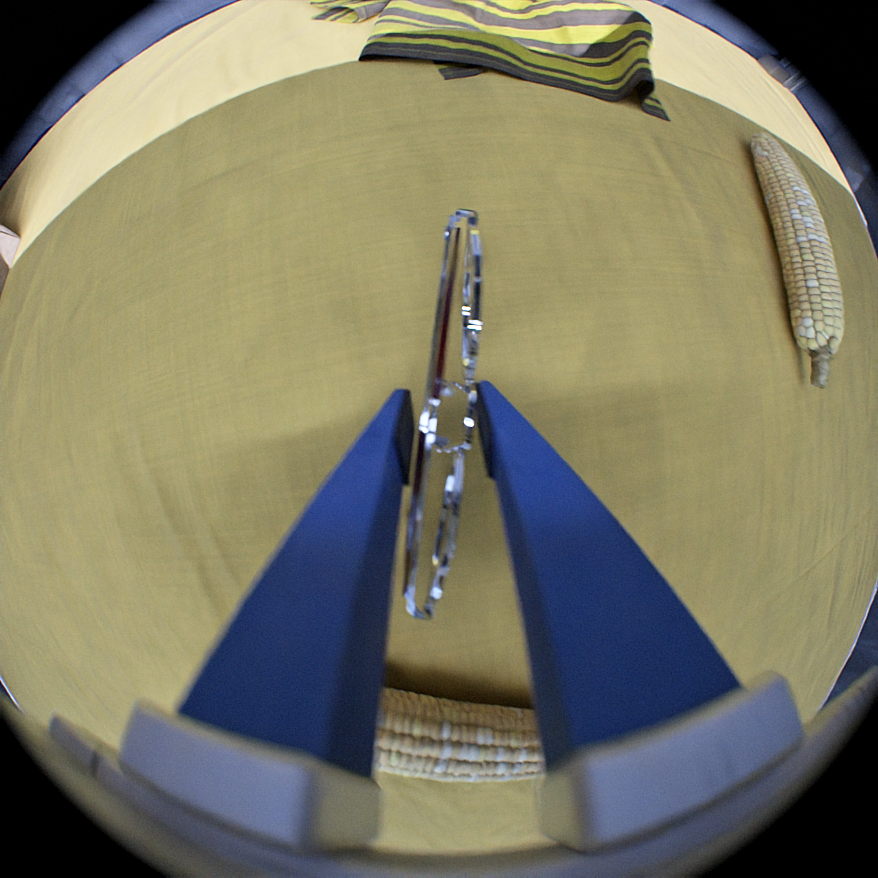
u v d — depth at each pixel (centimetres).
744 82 11.5
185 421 13.7
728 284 13.7
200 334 13.4
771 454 14.5
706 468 14.4
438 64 12.2
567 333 13.8
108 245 12.7
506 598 14.7
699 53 11.4
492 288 13.6
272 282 13.3
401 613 14.7
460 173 13.1
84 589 14.4
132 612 14.5
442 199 13.2
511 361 13.8
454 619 14.7
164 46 10.2
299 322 13.5
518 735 12.2
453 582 14.6
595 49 11.0
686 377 14.0
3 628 15.0
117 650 14.8
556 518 5.3
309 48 11.8
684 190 13.2
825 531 15.4
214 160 12.5
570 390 14.0
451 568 14.5
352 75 12.2
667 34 11.2
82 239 12.4
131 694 15.2
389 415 9.6
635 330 13.8
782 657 16.4
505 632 14.9
